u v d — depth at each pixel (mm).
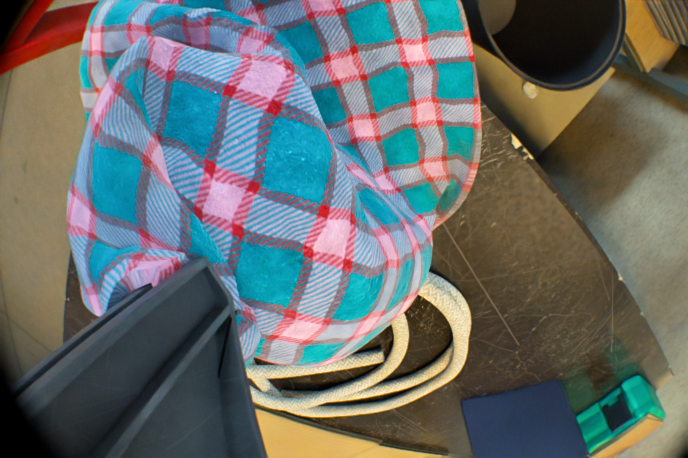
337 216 84
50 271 1160
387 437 315
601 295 228
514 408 271
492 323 226
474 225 181
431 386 244
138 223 64
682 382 391
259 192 76
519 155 162
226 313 66
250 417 54
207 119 71
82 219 65
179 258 67
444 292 184
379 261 98
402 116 144
